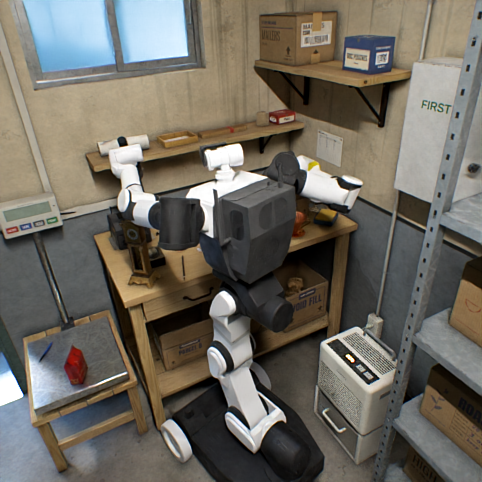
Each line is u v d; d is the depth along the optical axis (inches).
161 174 85.09
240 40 80.33
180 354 85.85
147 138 74.81
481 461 51.85
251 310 53.99
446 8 54.31
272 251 50.75
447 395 53.64
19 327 85.49
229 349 64.37
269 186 49.06
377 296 83.23
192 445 75.29
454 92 50.36
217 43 78.53
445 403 54.39
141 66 76.57
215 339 66.83
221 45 79.05
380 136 70.72
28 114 69.18
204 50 78.24
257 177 52.06
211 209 47.30
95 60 74.30
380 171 72.99
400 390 55.31
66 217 79.24
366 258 83.00
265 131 82.92
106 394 72.80
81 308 90.30
